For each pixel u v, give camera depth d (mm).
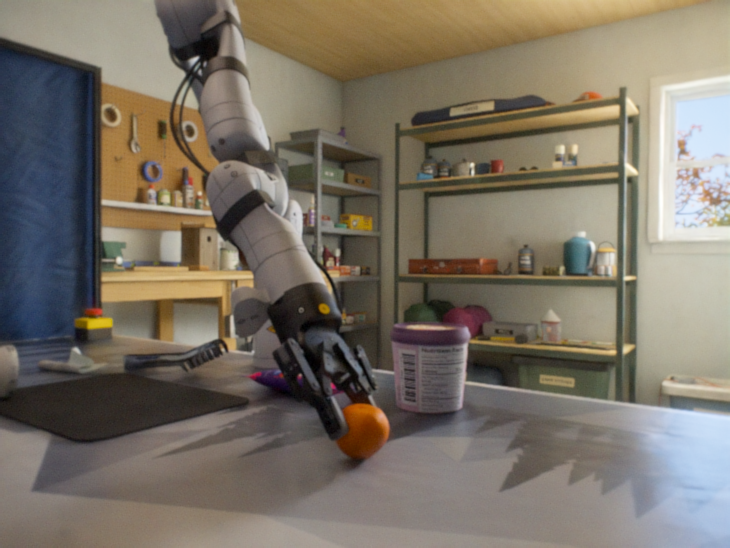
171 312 3251
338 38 3766
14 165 1461
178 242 3353
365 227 4325
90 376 1010
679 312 3310
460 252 4083
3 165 1442
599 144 3547
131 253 3100
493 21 3491
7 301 1450
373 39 3778
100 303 1625
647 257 3402
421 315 3762
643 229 3412
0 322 1440
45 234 1530
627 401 3472
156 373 1043
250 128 734
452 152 4110
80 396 840
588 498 488
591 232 3579
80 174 1604
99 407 775
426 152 4179
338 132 4622
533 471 552
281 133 4067
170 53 855
